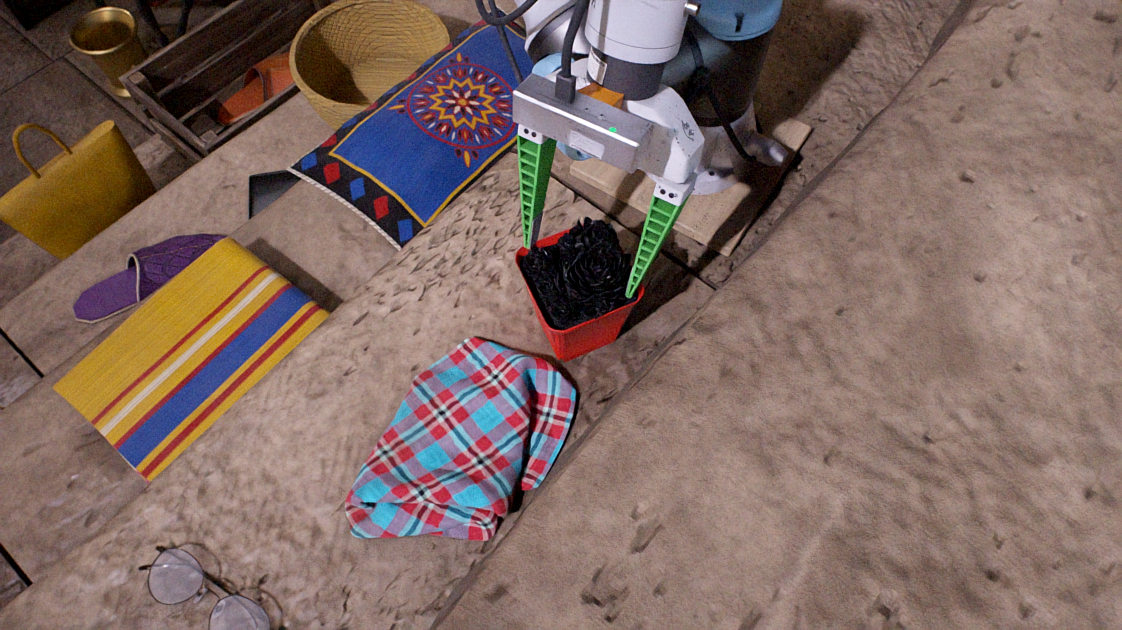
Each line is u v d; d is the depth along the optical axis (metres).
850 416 0.486
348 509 0.628
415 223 0.926
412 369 0.705
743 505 0.459
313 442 0.671
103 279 1.182
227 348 0.872
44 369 1.111
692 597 0.435
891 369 0.502
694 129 0.529
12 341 1.153
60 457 0.857
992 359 0.506
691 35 0.620
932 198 0.567
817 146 0.831
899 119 0.605
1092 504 0.461
